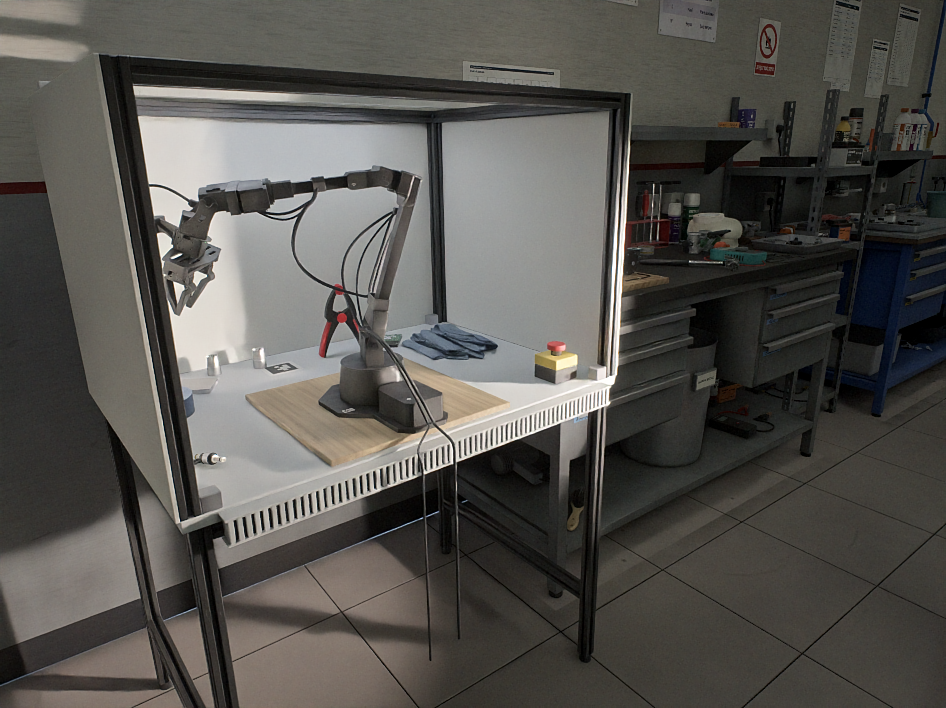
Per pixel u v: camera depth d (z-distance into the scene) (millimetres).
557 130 1425
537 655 1691
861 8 3340
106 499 1663
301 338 1654
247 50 1614
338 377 1407
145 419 896
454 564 2069
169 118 1348
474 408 1228
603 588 1947
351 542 2169
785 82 3080
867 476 2594
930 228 3008
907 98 3907
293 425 1160
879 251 3039
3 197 1389
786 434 2587
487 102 1054
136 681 1622
